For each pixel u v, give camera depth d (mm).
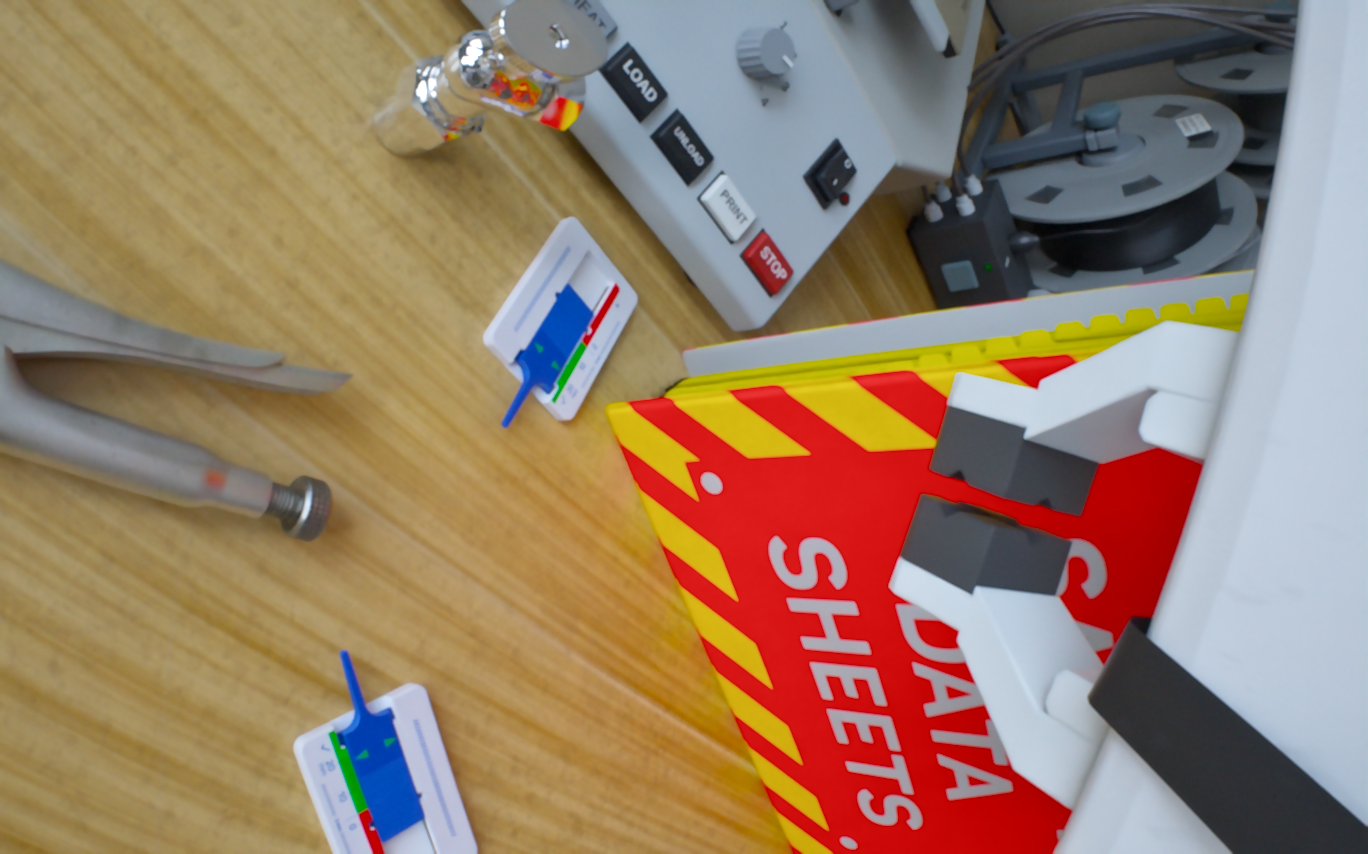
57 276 168
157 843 176
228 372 190
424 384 252
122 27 178
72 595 168
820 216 349
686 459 298
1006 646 97
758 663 332
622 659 311
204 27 196
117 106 178
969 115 460
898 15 382
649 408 297
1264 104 574
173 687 185
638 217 332
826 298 444
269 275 213
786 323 411
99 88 174
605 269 308
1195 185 478
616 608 310
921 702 293
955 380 116
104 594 174
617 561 312
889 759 317
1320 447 61
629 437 309
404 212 248
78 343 161
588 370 299
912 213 543
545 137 295
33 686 158
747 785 366
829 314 445
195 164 196
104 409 177
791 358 318
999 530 105
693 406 285
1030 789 283
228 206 204
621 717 308
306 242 222
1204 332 81
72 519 170
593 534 303
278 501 200
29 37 159
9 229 159
